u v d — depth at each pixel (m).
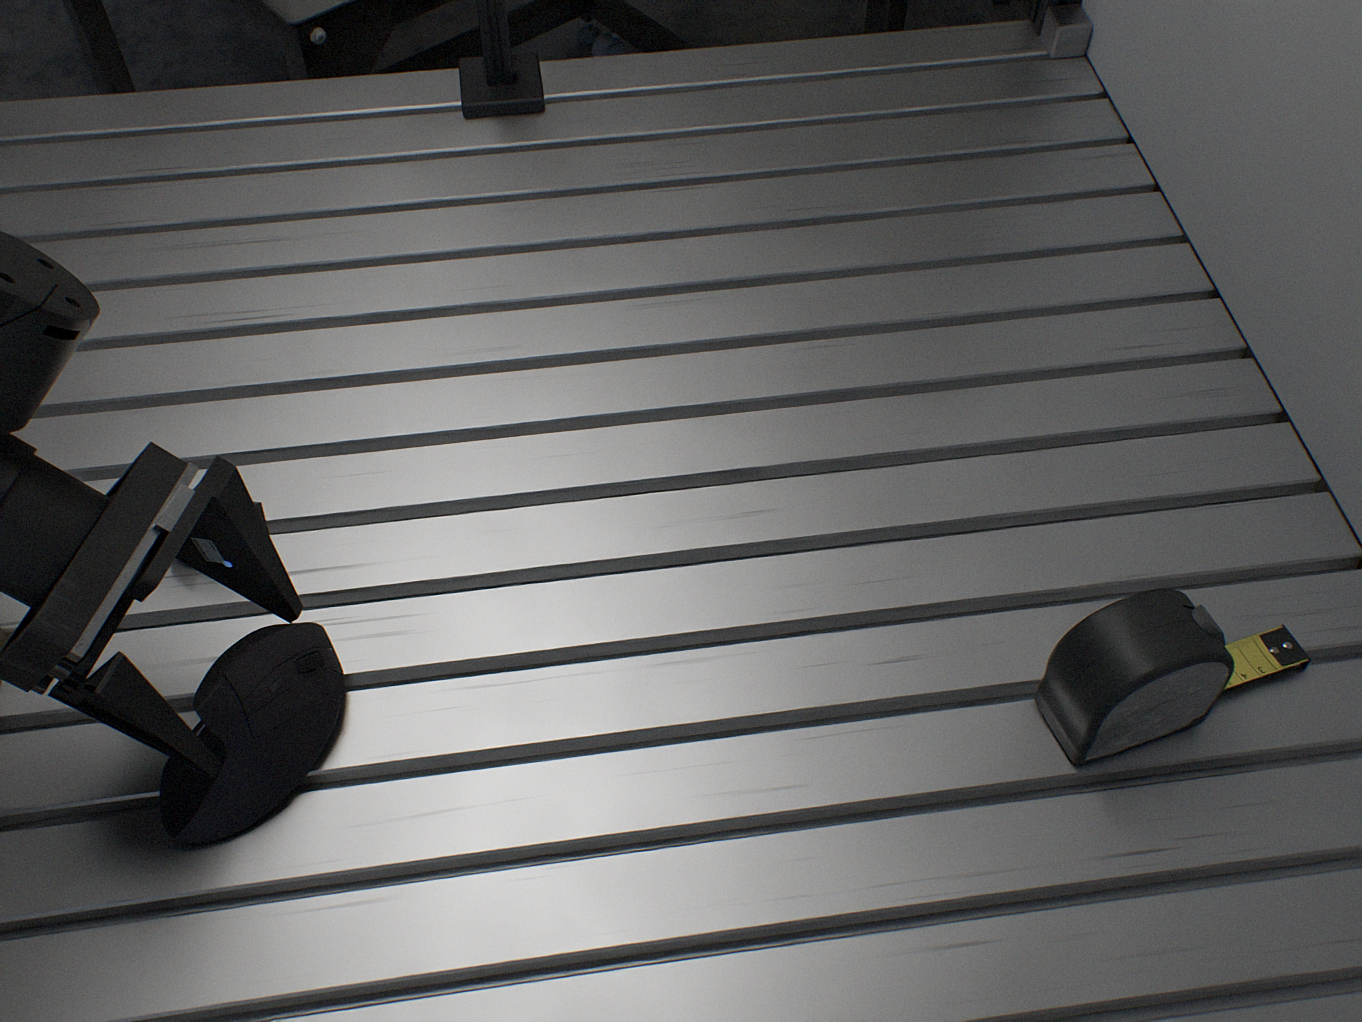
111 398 0.824
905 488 0.781
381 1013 0.598
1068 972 0.609
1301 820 0.654
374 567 0.746
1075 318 0.867
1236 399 0.823
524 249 0.915
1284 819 0.654
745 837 0.648
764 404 0.828
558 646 0.714
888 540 0.772
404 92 1.015
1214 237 0.878
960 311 0.871
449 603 0.731
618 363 0.842
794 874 0.637
